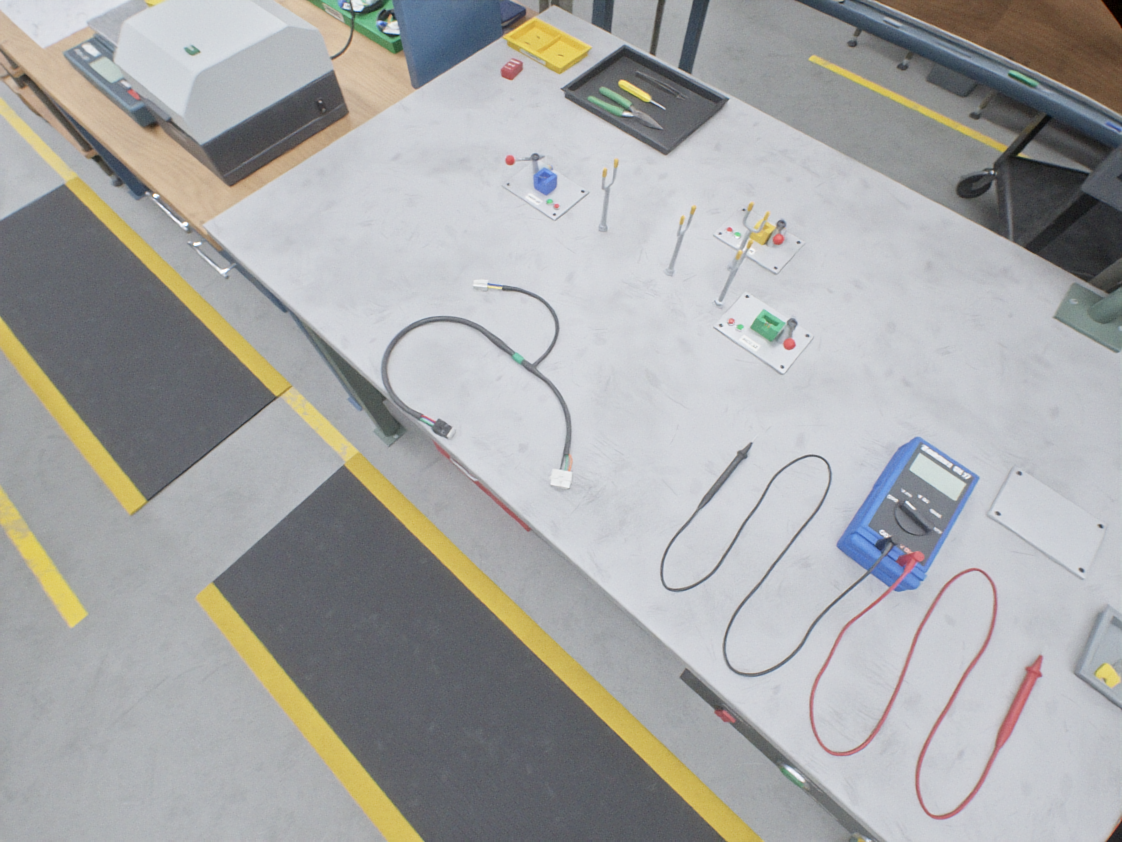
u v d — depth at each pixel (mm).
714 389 739
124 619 1440
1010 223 1827
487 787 1275
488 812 1254
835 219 880
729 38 2617
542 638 1422
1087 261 1764
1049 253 1777
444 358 757
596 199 893
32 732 1322
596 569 633
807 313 796
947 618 612
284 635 1417
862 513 642
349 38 1106
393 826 1241
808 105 2400
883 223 877
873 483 682
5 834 1220
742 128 976
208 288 1926
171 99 842
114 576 1488
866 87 2461
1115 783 539
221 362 1781
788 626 607
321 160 930
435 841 1229
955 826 527
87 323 1845
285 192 896
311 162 928
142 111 1000
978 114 2363
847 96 2431
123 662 1394
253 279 1231
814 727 561
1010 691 580
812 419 721
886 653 595
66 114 1786
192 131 860
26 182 2154
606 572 632
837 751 554
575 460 692
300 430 1686
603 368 752
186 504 1579
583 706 1353
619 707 1355
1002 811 532
